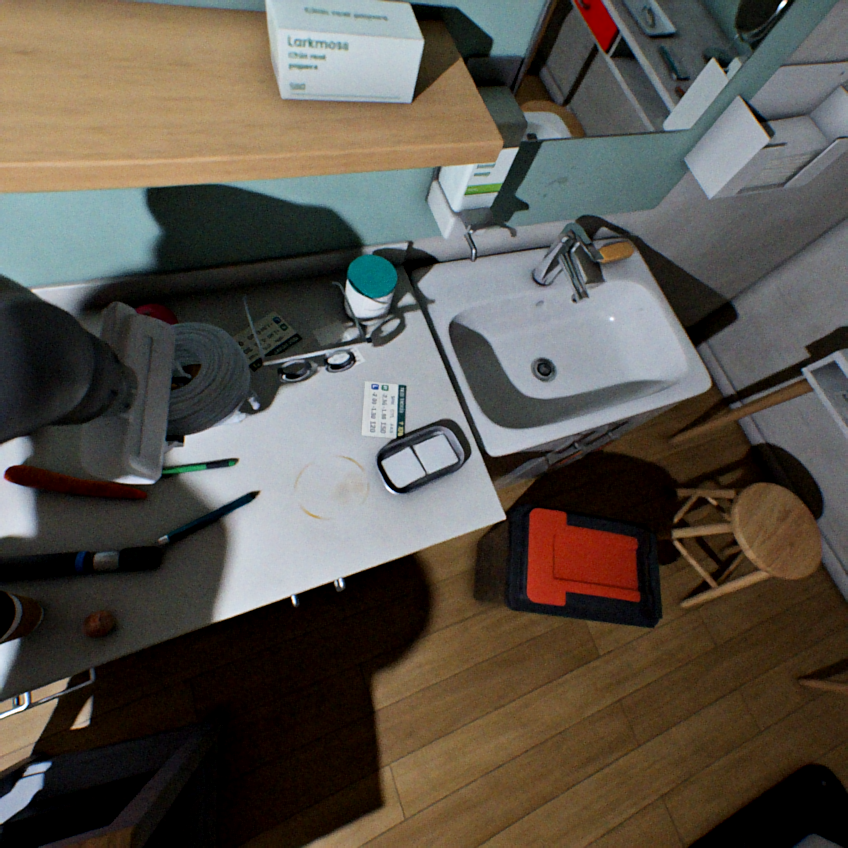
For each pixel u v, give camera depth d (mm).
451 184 748
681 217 1234
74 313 785
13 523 662
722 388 2196
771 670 1771
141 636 648
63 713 1267
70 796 1082
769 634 1821
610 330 1233
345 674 1444
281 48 425
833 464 1870
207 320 834
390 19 450
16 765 1142
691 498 1769
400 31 448
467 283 1022
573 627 1657
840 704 1786
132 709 1300
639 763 1549
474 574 1644
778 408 2002
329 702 1409
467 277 1028
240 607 688
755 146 865
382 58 455
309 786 1328
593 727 1555
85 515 684
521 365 1148
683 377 1074
